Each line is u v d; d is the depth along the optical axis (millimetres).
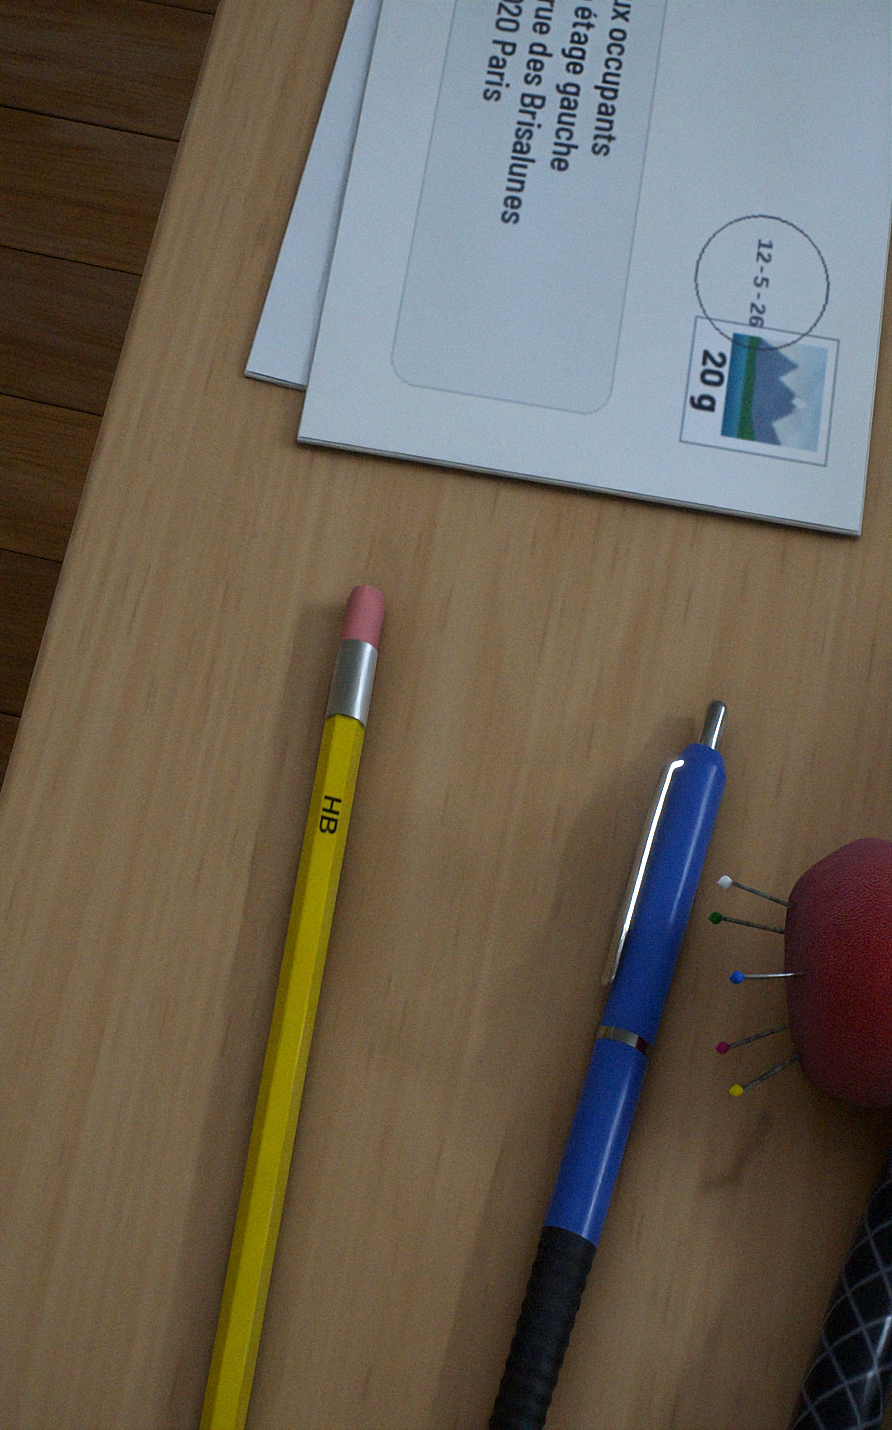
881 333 506
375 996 462
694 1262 443
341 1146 452
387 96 526
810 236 511
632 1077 446
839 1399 413
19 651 1313
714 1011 459
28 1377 440
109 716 482
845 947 422
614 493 493
